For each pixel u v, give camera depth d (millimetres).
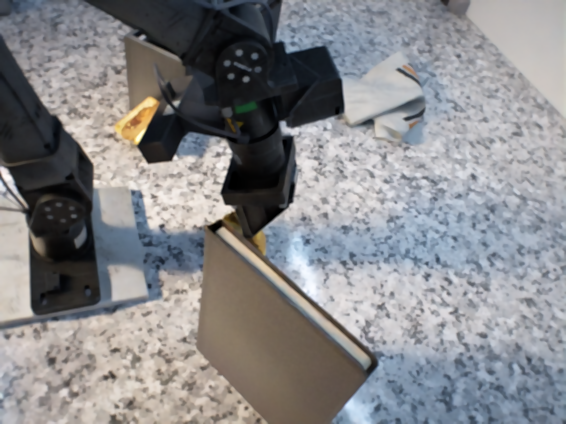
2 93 409
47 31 915
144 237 665
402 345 631
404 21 1193
